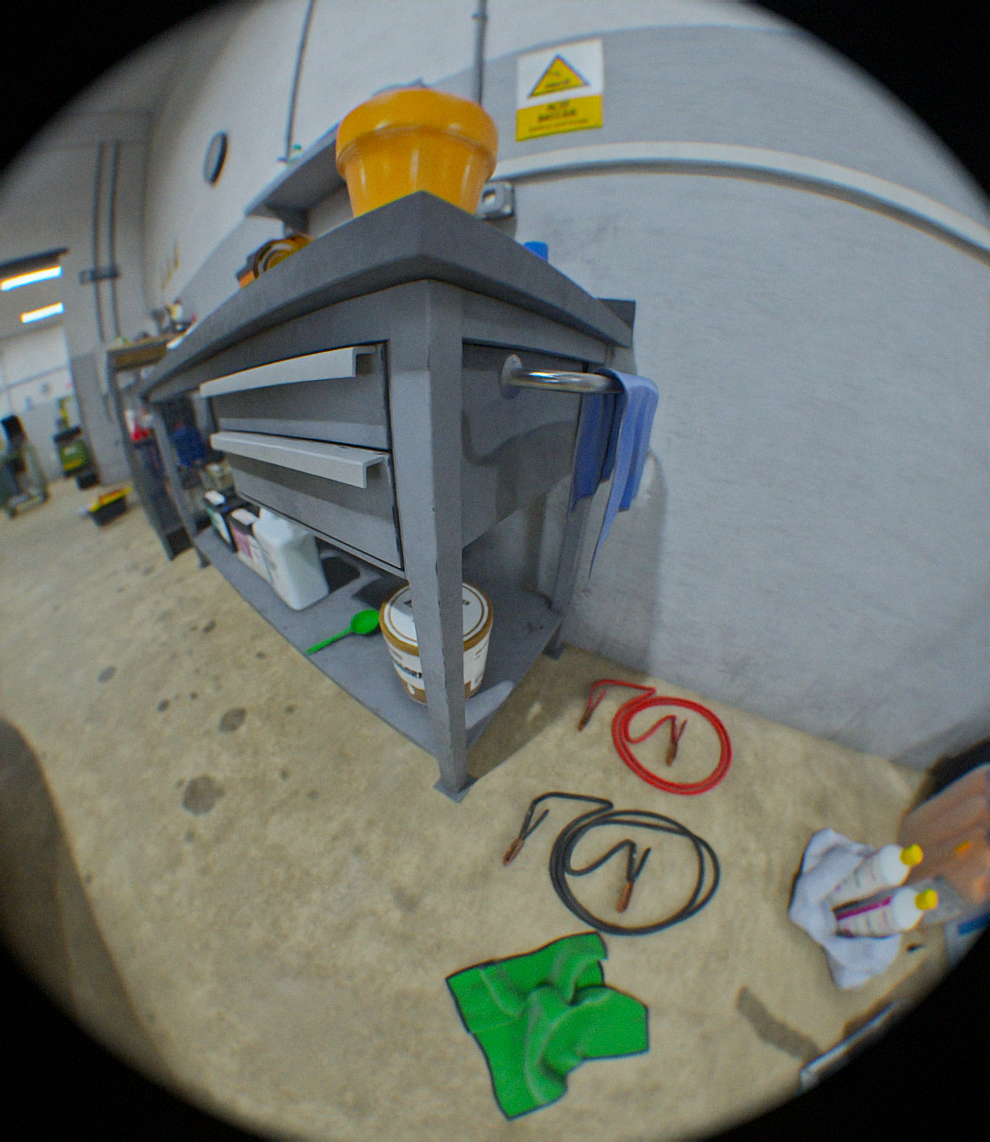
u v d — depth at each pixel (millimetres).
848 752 564
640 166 347
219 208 928
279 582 822
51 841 245
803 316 351
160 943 215
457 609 354
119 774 471
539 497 838
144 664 778
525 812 581
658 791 599
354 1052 165
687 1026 179
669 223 391
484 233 157
